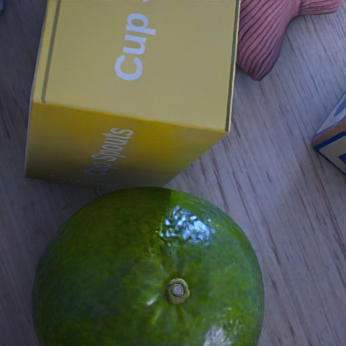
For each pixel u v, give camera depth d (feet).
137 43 0.574
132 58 0.571
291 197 0.933
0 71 0.879
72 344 0.647
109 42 0.569
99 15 0.571
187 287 0.645
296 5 0.926
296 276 0.915
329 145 0.908
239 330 0.665
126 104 0.562
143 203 0.686
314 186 0.943
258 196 0.923
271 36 0.891
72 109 0.555
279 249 0.916
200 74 0.581
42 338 0.682
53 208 0.862
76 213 0.719
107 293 0.633
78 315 0.640
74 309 0.643
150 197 0.698
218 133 0.579
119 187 0.850
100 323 0.631
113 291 0.632
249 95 0.947
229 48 0.591
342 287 0.926
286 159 0.942
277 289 0.906
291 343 0.896
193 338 0.636
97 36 0.568
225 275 0.661
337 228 0.940
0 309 0.826
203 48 0.586
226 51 0.590
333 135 0.882
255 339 0.699
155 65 0.574
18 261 0.841
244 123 0.938
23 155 0.866
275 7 0.882
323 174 0.950
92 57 0.563
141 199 0.693
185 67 0.579
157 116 0.566
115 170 0.747
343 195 0.951
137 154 0.669
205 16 0.592
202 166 0.914
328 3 0.936
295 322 0.903
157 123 0.569
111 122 0.578
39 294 0.683
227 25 0.595
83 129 0.605
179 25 0.585
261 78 0.907
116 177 0.786
